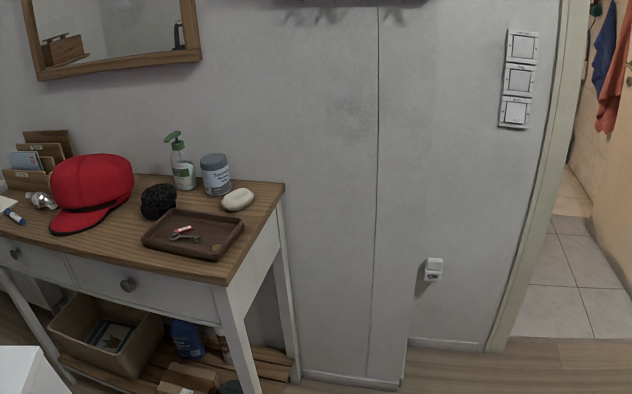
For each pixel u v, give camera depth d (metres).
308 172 0.955
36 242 0.826
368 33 0.752
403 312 1.114
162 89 0.935
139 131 1.020
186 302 0.787
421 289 1.336
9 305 1.733
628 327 1.372
